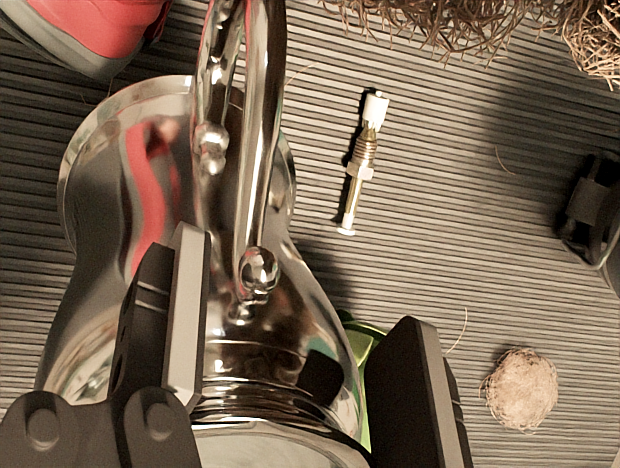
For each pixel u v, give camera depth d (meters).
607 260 0.361
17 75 0.290
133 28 0.245
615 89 0.367
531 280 0.407
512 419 0.428
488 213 0.380
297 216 0.351
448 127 0.352
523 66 0.348
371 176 0.336
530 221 0.389
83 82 0.298
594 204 0.376
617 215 0.354
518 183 0.376
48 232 0.322
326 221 0.356
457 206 0.373
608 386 0.462
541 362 0.416
